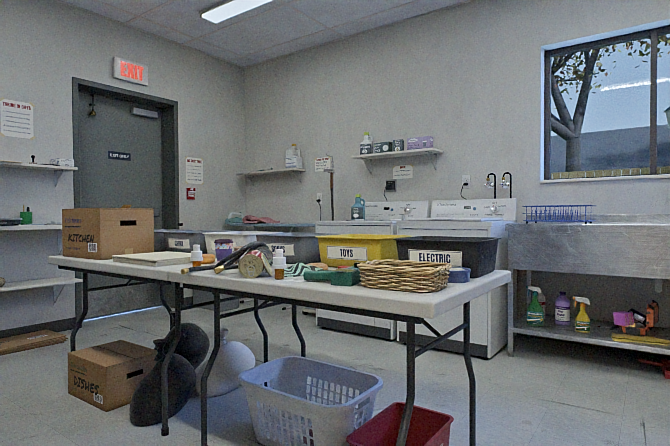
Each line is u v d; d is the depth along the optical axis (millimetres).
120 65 3999
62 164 3475
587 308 3193
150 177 4514
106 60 3941
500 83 3525
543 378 2554
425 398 2284
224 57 4927
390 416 1766
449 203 3652
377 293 1226
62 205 3655
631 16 3007
